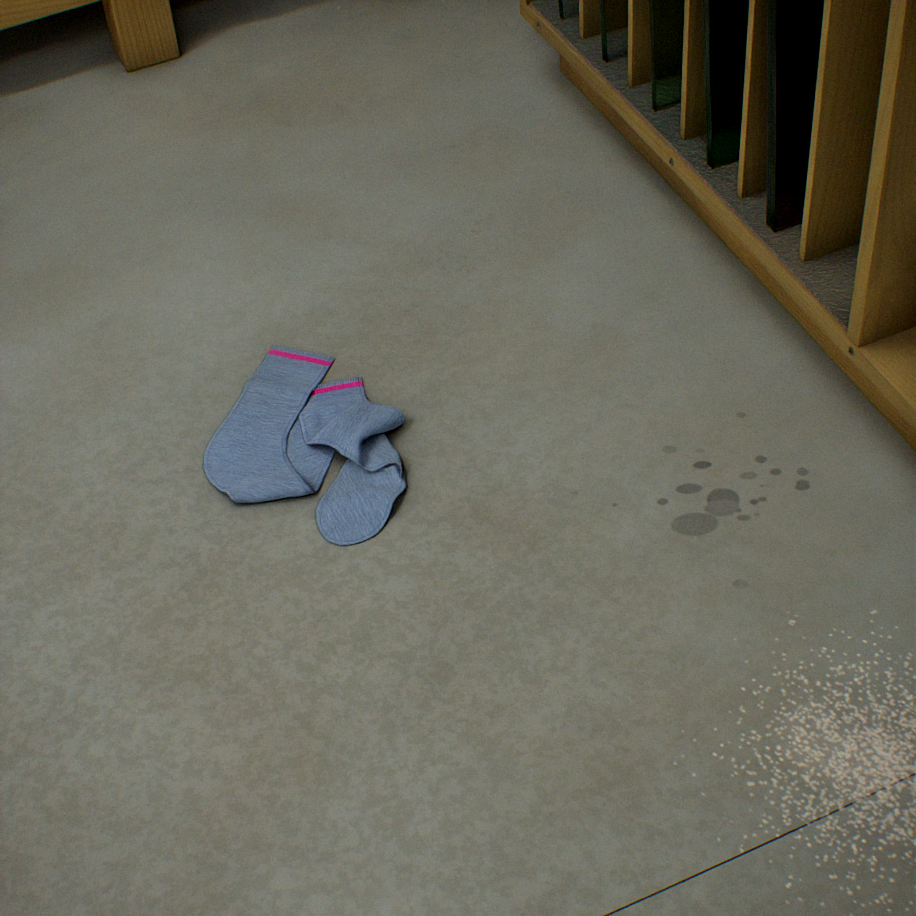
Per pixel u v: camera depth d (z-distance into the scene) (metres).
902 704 1.280
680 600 1.367
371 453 1.496
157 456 1.519
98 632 1.379
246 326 1.637
